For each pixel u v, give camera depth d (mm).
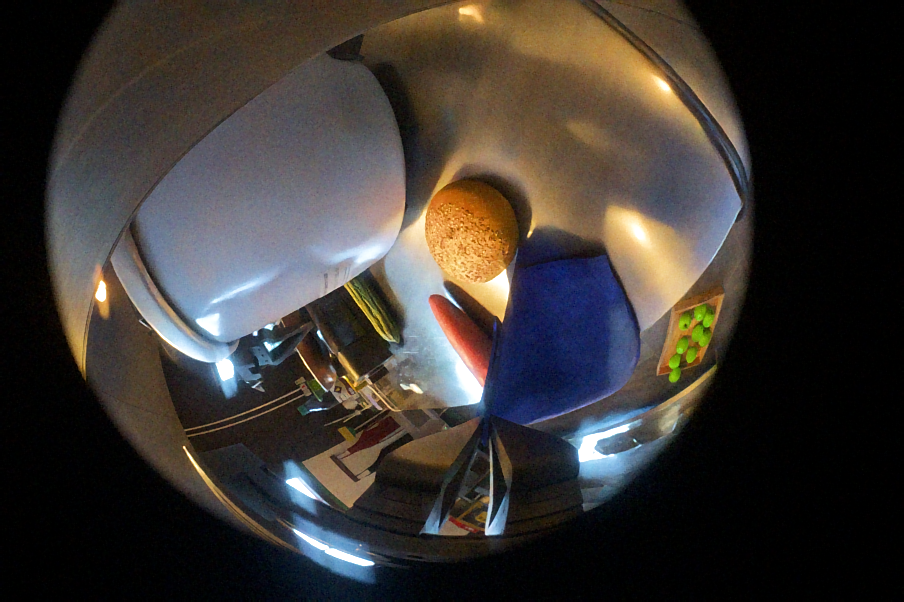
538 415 75
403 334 319
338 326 356
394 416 2130
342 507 781
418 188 194
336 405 2116
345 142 114
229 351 106
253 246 88
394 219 161
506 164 126
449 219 132
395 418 2107
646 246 66
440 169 169
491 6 87
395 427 1915
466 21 105
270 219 92
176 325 57
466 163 149
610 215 83
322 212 112
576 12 54
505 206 122
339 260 136
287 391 2080
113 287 972
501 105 115
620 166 72
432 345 263
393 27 149
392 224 163
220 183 73
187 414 1042
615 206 79
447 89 139
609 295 81
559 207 107
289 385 2160
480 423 68
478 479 1244
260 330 203
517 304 130
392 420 2071
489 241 120
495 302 164
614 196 79
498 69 106
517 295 134
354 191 123
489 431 68
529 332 117
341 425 1895
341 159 113
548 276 120
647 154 57
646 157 58
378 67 180
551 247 117
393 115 142
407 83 163
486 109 123
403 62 157
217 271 76
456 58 123
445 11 110
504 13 85
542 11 68
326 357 408
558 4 58
